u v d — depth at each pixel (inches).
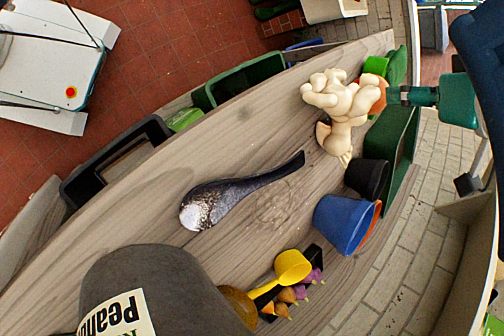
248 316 9.17
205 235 8.94
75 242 5.30
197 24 32.73
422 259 15.86
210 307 5.15
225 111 7.41
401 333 11.67
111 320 3.61
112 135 31.47
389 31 14.95
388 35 14.97
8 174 19.87
